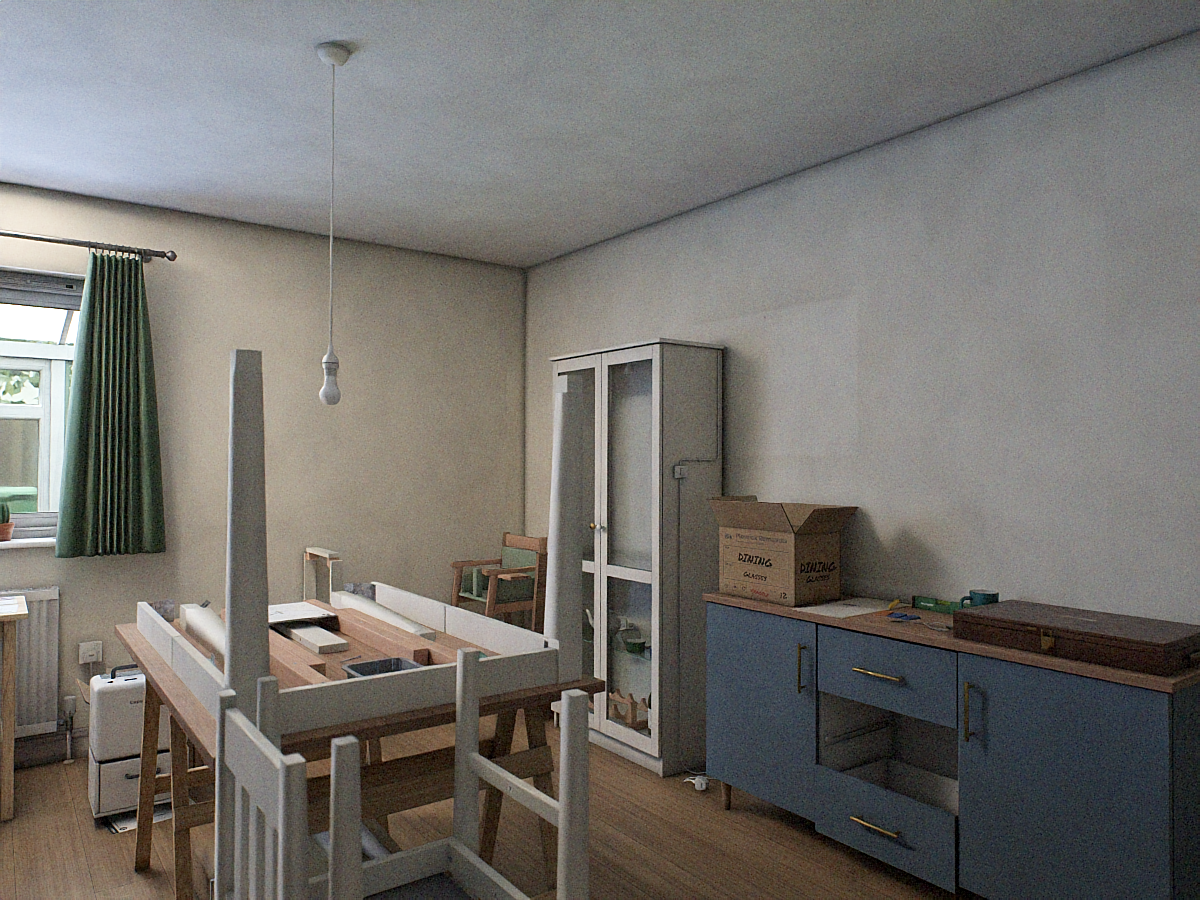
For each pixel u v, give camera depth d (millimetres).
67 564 3546
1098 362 2376
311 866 2151
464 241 4323
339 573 3823
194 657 1797
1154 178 2267
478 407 4741
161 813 2989
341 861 1097
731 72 2433
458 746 1642
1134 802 1915
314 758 2851
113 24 2178
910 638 2372
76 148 3049
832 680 2608
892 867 2615
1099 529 2369
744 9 2093
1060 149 2468
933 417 2791
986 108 2654
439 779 1804
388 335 4421
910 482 2858
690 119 2768
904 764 2772
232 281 3954
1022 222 2557
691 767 3443
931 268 2803
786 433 3306
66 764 3467
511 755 1917
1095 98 2391
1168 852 1859
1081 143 2421
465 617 2335
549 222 3972
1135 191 2304
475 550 4720
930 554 2794
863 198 3026
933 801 2686
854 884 2508
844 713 2727
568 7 2087
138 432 3651
